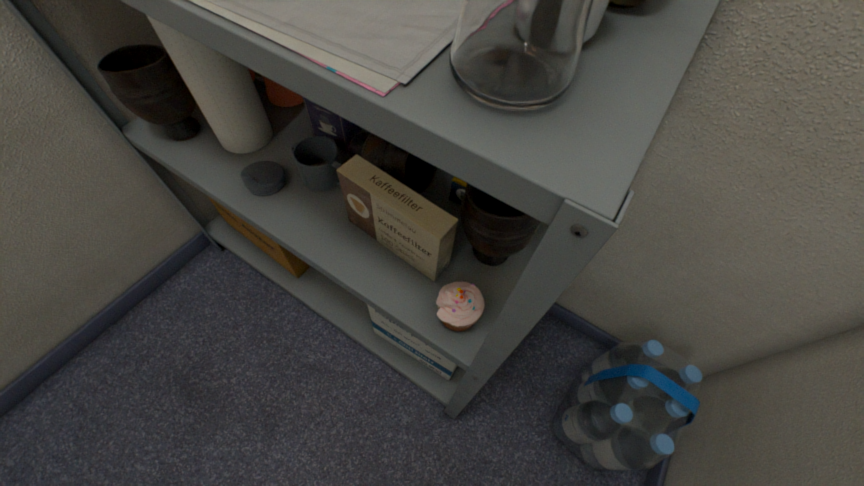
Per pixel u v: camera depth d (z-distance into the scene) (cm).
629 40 29.9
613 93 26.0
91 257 88.6
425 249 55.2
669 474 83.4
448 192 72.2
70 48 66.8
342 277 61.2
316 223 66.7
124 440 87.2
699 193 59.3
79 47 67.8
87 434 87.5
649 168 61.0
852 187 47.3
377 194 53.8
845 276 55.6
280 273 101.6
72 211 80.3
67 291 87.8
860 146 44.1
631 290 84.4
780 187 52.0
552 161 22.1
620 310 91.8
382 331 87.9
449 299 52.0
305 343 101.6
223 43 29.4
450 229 51.7
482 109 24.3
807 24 39.5
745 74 45.4
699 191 59.0
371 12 29.4
